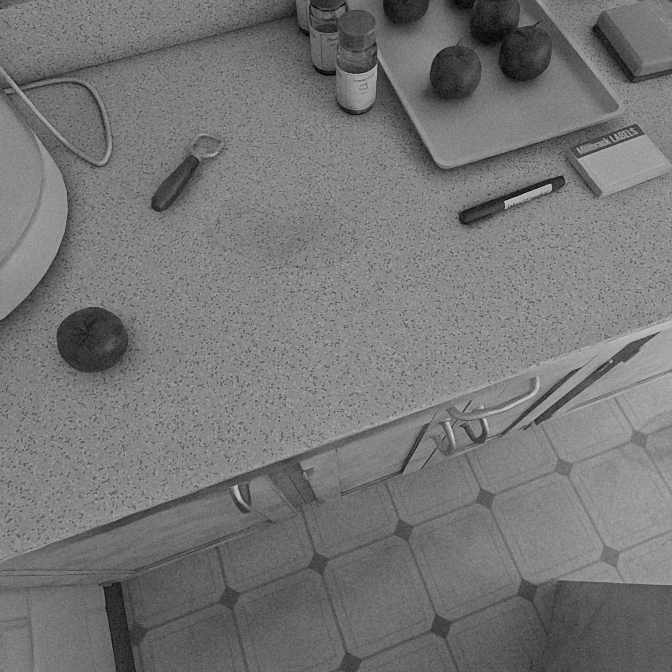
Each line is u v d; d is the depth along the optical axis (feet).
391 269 1.956
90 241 2.028
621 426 4.706
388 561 4.288
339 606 4.161
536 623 4.091
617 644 3.038
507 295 1.904
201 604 4.183
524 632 4.068
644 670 2.709
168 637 4.093
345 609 4.152
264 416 1.736
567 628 3.745
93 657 3.497
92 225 2.058
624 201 2.063
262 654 4.037
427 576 4.238
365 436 1.804
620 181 2.054
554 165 2.142
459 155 2.158
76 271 1.974
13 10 2.109
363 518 4.425
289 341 1.844
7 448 1.707
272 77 2.371
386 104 2.293
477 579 4.223
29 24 2.172
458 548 4.319
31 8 2.124
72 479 1.663
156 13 2.307
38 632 3.001
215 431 1.718
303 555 4.316
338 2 2.074
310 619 4.127
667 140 2.185
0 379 1.804
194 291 1.931
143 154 2.201
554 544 4.319
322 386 1.775
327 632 4.089
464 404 2.536
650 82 2.321
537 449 4.635
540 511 4.425
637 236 1.997
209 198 2.102
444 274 1.943
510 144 2.088
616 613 3.158
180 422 1.733
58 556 2.505
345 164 2.161
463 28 2.468
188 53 2.444
